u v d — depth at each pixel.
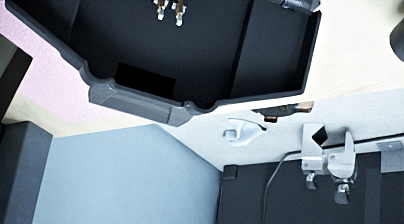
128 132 1.032
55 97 0.645
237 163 1.203
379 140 1.029
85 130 0.789
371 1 0.494
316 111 0.979
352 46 0.554
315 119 1.003
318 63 0.586
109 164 0.985
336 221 1.063
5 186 0.754
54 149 0.888
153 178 1.075
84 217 0.925
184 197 1.146
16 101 0.737
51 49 0.559
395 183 1.039
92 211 0.941
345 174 0.970
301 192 1.119
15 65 0.051
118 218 0.989
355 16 0.514
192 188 1.170
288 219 1.109
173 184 1.122
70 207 0.903
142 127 1.064
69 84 0.615
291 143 1.094
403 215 1.010
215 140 1.121
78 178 0.923
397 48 0.481
